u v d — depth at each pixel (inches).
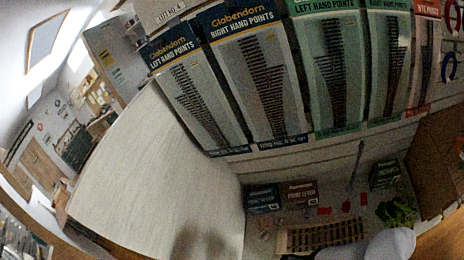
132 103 10.42
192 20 10.03
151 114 12.10
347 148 18.55
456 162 5.63
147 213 9.50
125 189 8.48
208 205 16.66
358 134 16.79
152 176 10.96
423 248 12.73
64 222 29.17
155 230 9.57
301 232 19.47
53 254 13.90
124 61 79.72
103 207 6.55
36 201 26.20
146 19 11.17
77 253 22.47
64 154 113.97
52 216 31.46
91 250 33.75
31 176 66.77
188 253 11.63
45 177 89.46
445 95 9.07
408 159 16.75
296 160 21.07
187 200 13.87
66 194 40.88
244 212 24.93
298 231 20.02
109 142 8.16
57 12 28.98
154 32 12.38
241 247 21.07
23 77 32.47
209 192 17.45
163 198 11.36
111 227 6.52
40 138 90.45
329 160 20.56
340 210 19.75
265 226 22.57
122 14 71.24
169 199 11.91
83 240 39.09
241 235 22.06
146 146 11.07
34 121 82.58
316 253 10.27
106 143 7.93
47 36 35.24
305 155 20.23
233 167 23.67
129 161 9.36
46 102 102.03
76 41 79.95
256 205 22.92
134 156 9.85
